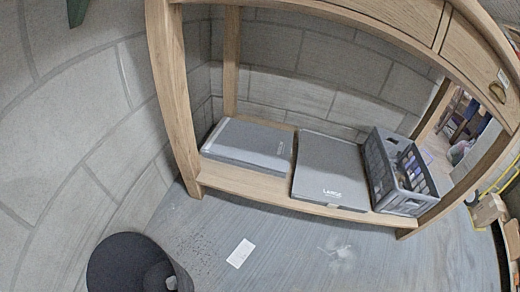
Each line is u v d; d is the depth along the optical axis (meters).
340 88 0.774
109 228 0.407
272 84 0.860
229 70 0.750
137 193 0.546
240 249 0.621
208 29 0.698
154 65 0.331
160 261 0.522
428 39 0.159
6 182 0.084
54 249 0.187
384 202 0.532
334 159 0.743
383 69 0.630
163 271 0.506
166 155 0.701
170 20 0.263
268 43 0.715
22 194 0.123
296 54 0.721
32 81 0.120
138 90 0.443
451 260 0.483
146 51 0.412
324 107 0.871
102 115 0.336
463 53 0.131
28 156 0.142
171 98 0.389
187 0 0.227
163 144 0.660
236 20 0.578
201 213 0.713
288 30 0.649
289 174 0.701
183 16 0.496
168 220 0.665
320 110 0.890
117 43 0.300
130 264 0.408
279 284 0.530
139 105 0.470
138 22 0.330
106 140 0.370
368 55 0.615
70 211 0.260
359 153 0.839
